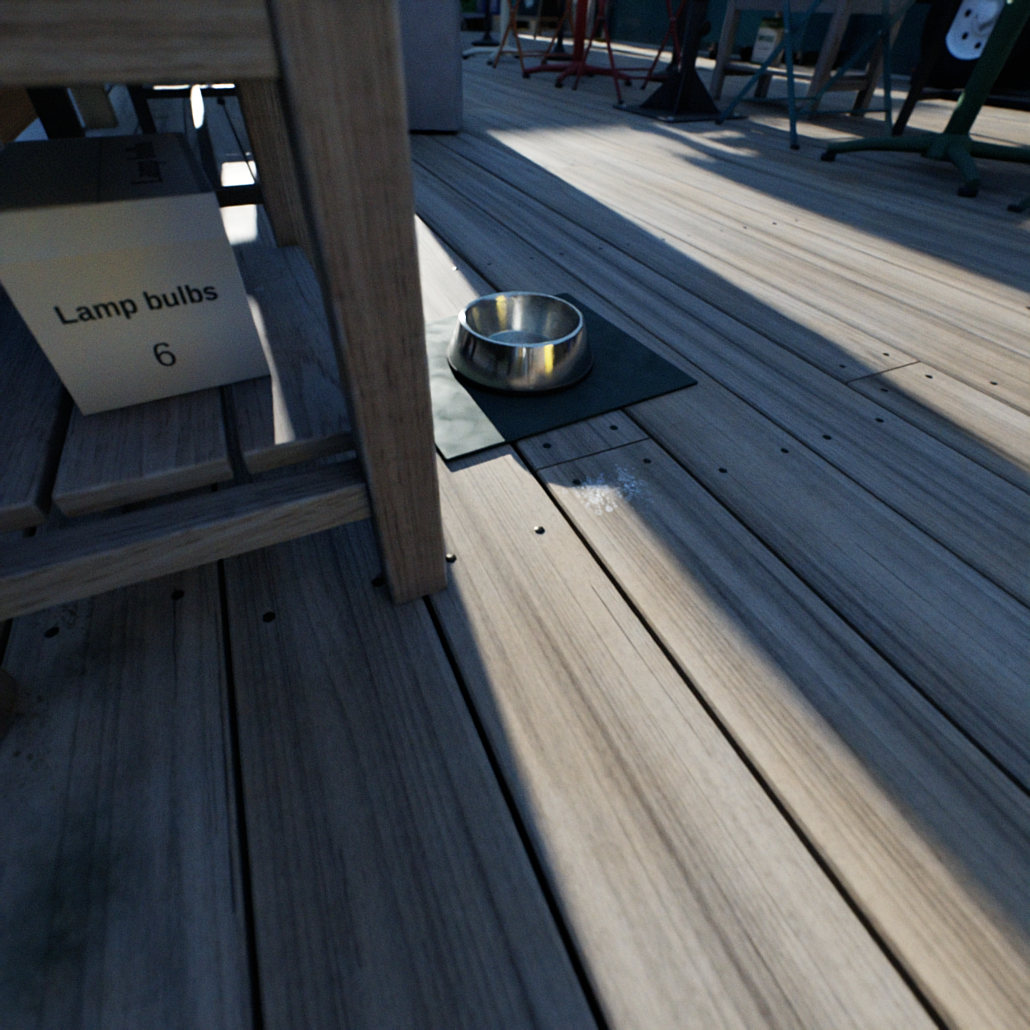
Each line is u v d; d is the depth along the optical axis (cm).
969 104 143.3
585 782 32.3
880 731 34.9
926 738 34.7
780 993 25.6
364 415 29.2
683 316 80.2
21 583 28.2
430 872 28.9
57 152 37.2
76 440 33.2
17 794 31.2
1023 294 89.1
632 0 533.7
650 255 98.9
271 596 41.7
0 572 27.9
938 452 57.0
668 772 32.8
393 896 28.1
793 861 29.6
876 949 26.9
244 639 38.9
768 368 69.4
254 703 35.5
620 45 538.1
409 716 35.1
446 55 164.0
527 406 60.8
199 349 35.9
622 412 61.3
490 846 29.8
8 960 25.9
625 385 64.5
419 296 26.2
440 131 182.1
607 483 52.2
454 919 27.4
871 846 30.1
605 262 95.9
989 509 50.7
